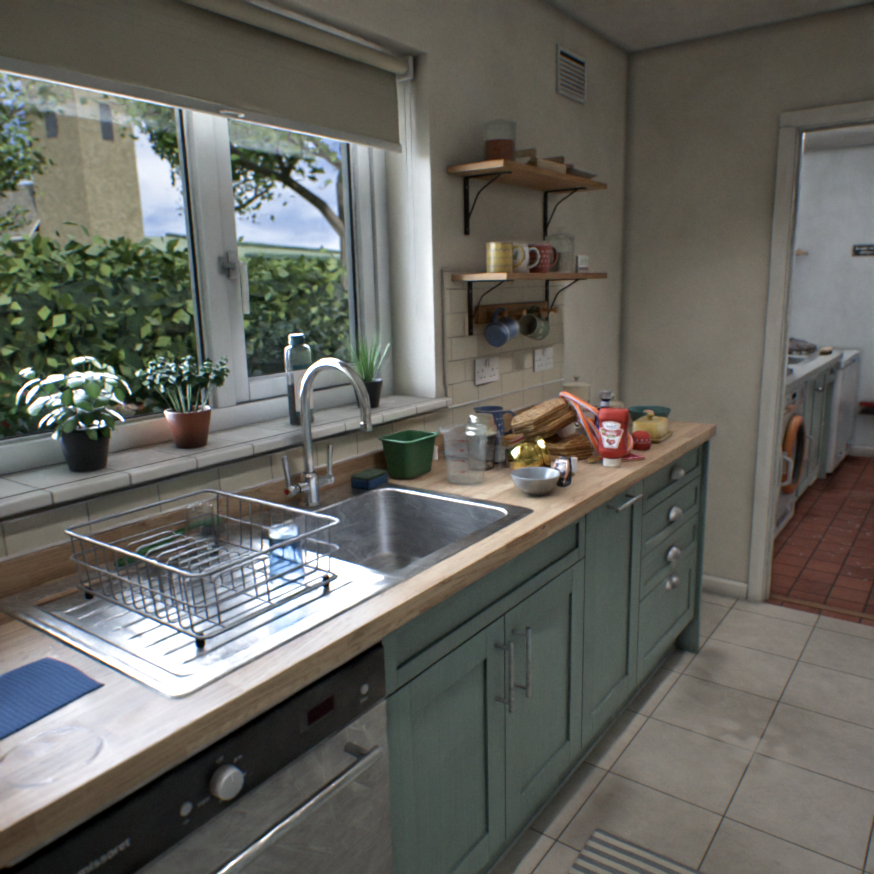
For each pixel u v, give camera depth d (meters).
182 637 1.111
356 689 1.171
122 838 0.852
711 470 3.265
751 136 2.925
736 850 1.839
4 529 1.266
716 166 3.022
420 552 1.850
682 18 2.735
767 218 2.946
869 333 5.668
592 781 2.104
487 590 1.518
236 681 0.976
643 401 3.392
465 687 1.487
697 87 3.009
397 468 1.974
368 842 1.244
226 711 0.928
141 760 0.834
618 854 1.828
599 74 2.941
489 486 1.886
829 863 1.792
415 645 1.329
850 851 1.828
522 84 2.482
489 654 1.537
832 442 5.145
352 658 1.174
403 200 2.203
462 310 2.319
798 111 2.800
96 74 1.402
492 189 2.401
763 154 2.912
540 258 2.401
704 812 1.972
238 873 0.933
